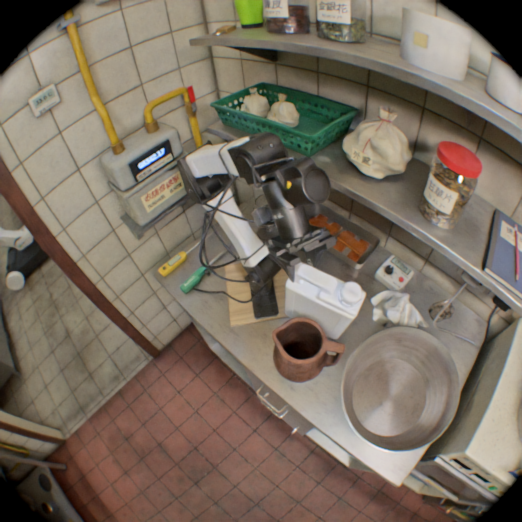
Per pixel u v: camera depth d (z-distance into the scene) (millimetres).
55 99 547
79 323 1856
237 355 787
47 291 2052
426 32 257
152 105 747
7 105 442
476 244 467
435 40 259
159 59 724
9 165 556
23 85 445
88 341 1772
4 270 2282
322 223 976
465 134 474
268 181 480
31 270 2145
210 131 775
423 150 596
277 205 484
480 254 453
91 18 453
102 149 794
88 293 1056
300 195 422
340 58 362
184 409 1500
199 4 649
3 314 1962
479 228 488
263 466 1296
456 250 463
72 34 424
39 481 988
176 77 818
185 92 800
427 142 572
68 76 542
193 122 904
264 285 805
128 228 1069
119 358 1693
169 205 981
